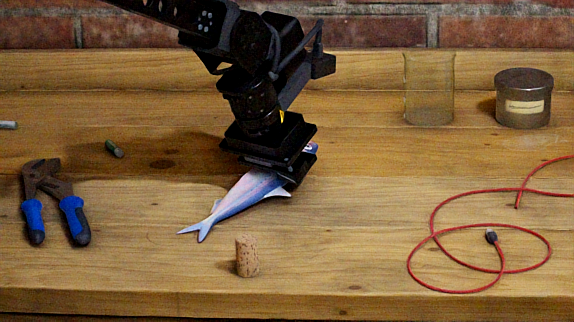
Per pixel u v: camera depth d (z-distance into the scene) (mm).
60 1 2075
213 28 1591
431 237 1645
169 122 1986
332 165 1841
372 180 1796
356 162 1847
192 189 1790
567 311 1530
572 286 1537
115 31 2086
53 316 1630
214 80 2083
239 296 1557
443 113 1984
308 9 2048
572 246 1620
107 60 2084
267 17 1713
